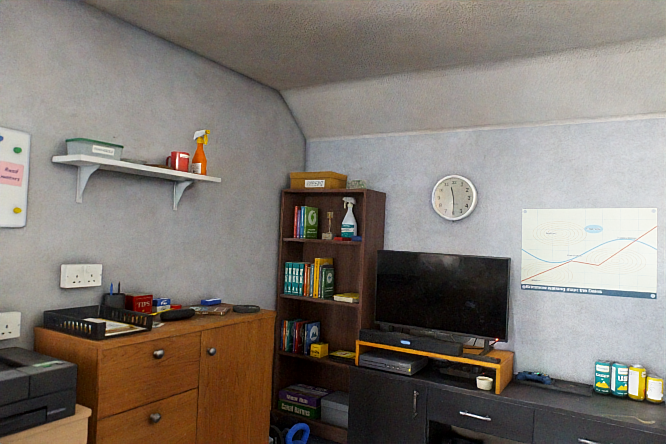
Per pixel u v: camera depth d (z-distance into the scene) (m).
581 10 1.784
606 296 2.333
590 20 1.860
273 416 2.763
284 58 2.419
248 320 2.189
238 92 2.677
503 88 2.432
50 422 1.418
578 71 2.228
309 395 2.930
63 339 1.676
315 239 2.897
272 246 2.977
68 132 1.868
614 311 2.314
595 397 2.206
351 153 3.078
